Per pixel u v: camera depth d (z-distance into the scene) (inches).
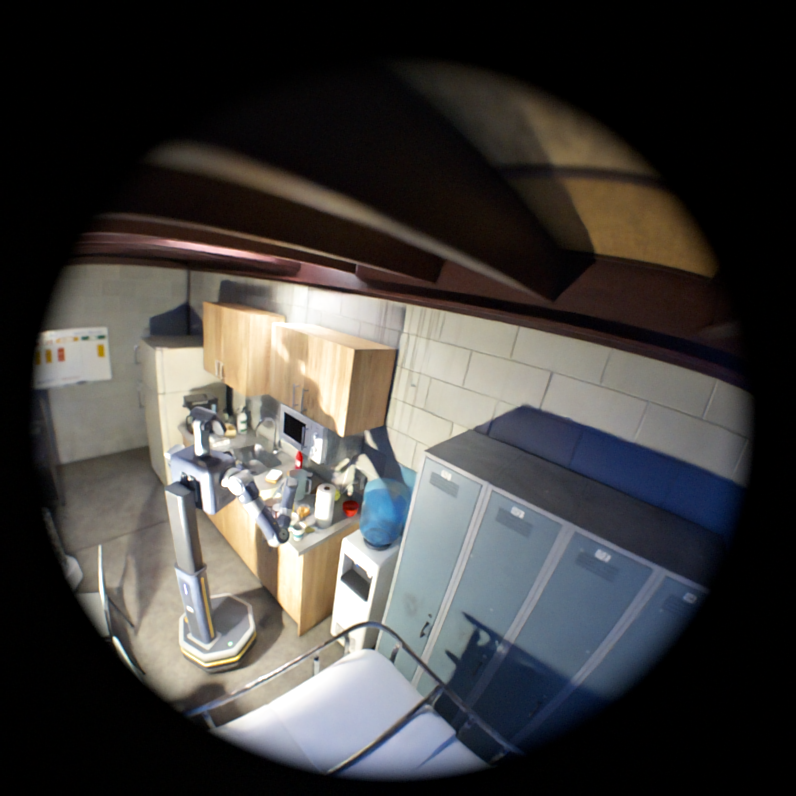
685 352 40.97
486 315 59.97
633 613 35.55
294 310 97.61
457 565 52.26
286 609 88.14
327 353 69.62
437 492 52.30
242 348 96.37
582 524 39.65
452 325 65.02
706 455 41.40
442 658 58.32
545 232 38.67
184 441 120.63
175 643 75.87
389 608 65.55
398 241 52.40
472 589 51.12
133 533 107.41
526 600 45.16
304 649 83.77
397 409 78.23
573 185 24.39
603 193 24.07
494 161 23.80
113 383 140.14
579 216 31.26
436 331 67.63
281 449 116.87
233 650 70.42
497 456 55.57
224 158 10.88
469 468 49.46
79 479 125.14
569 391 53.26
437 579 55.59
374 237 48.16
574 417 53.44
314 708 36.17
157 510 121.49
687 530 41.25
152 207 25.73
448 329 65.75
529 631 45.54
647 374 45.29
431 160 19.09
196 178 27.56
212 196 29.47
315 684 39.78
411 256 56.23
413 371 73.34
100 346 129.62
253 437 121.56
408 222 19.68
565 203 28.85
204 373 124.97
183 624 72.99
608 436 50.41
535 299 53.49
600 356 49.19
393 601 64.29
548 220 35.26
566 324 48.58
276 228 36.12
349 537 77.11
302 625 85.88
